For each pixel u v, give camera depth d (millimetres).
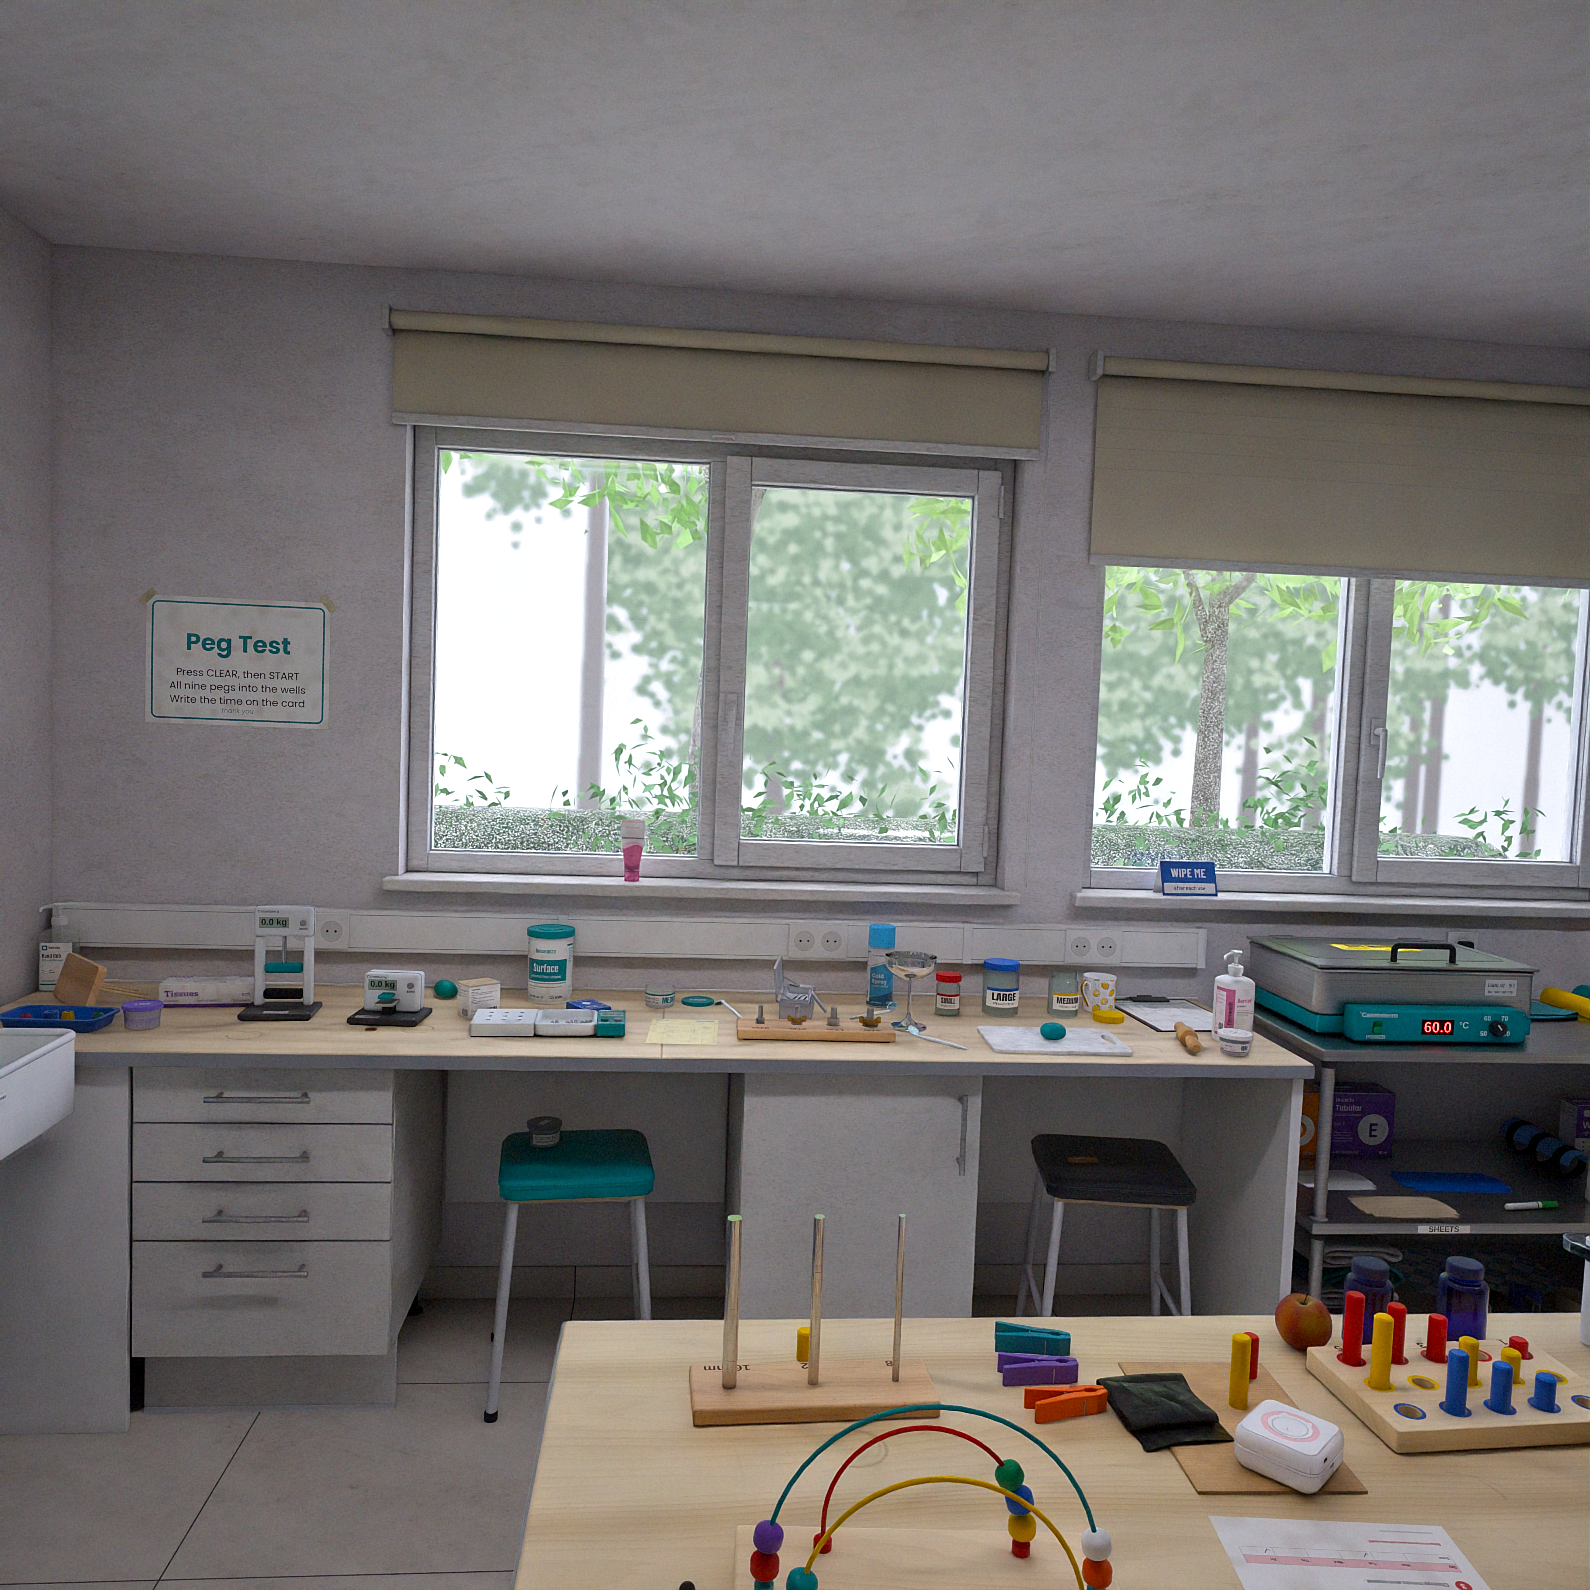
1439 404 3150
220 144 2299
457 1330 2915
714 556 3105
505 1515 2254
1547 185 2265
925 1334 1476
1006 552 3171
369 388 2923
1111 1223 3222
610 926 3013
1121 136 2138
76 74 2058
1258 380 3066
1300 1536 1128
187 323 2878
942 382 3026
